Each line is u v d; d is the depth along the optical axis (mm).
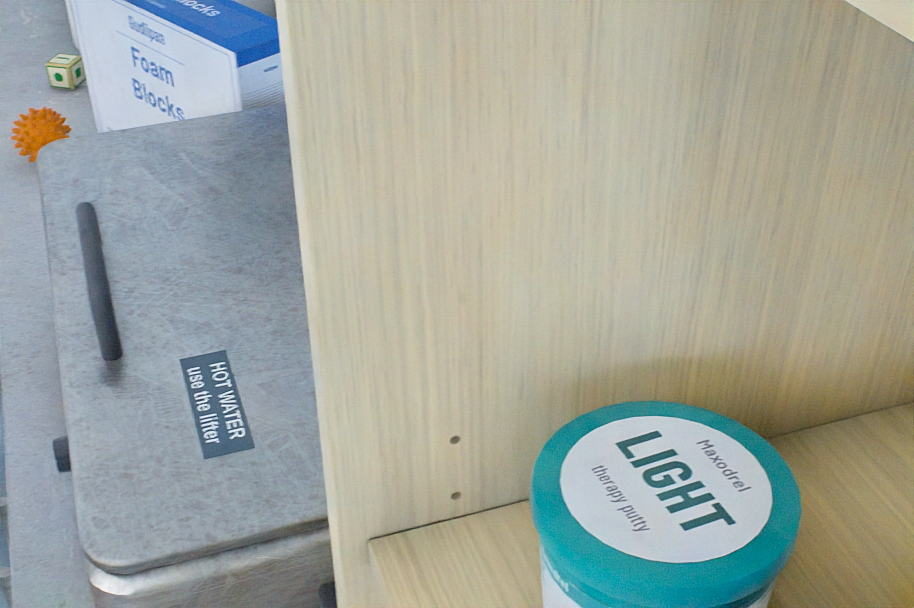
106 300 754
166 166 976
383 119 395
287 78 386
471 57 393
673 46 416
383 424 470
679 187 452
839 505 515
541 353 477
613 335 484
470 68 395
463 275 442
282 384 744
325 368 446
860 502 516
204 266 854
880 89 458
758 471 430
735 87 435
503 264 446
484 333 461
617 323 481
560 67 406
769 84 439
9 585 945
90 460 690
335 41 375
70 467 826
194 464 686
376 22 376
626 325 483
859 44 442
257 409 725
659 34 412
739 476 428
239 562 649
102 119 1321
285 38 374
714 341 505
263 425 713
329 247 416
